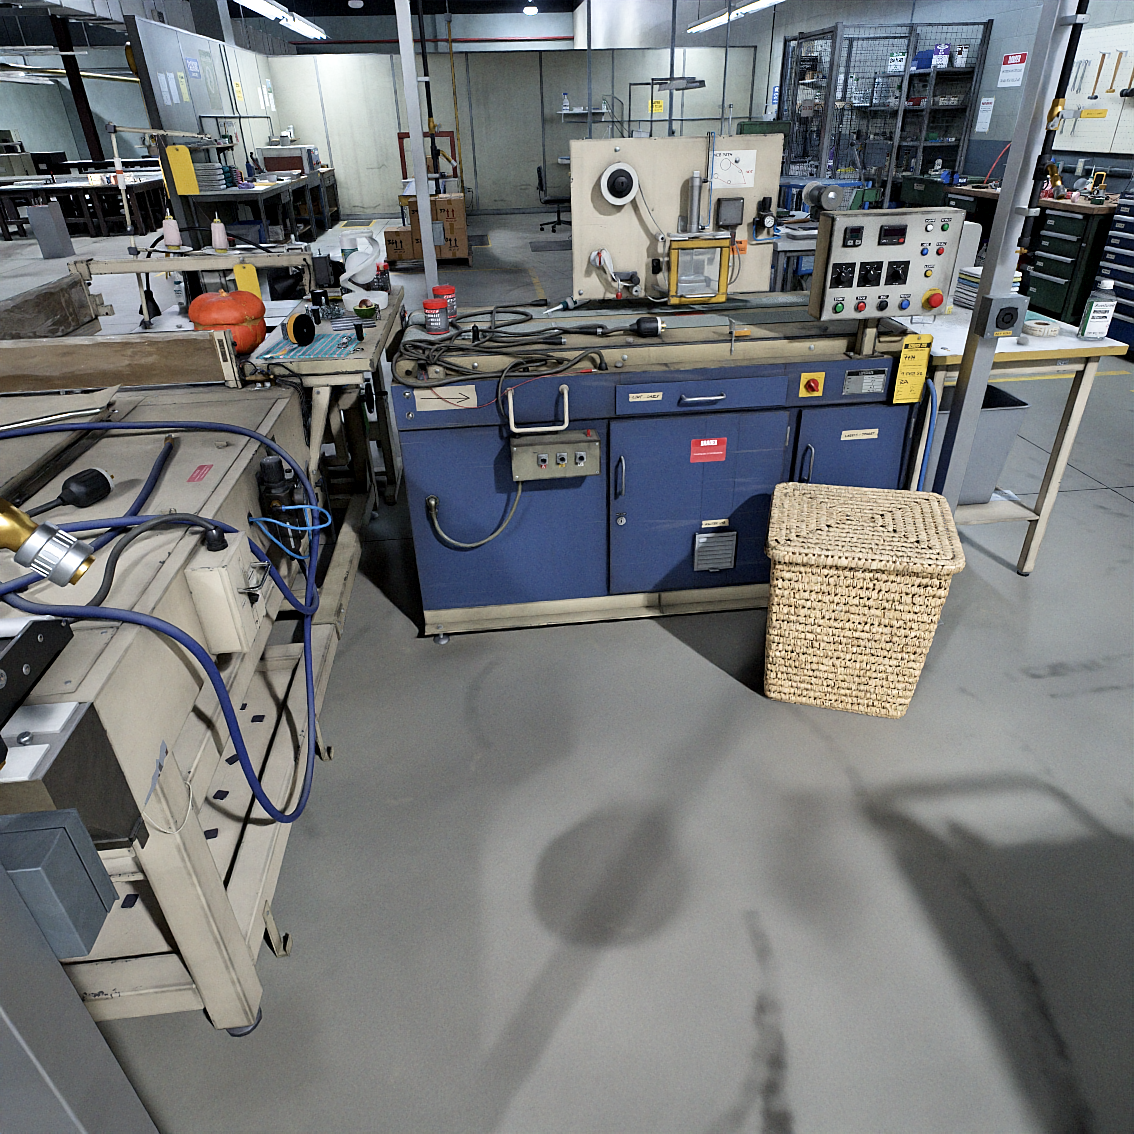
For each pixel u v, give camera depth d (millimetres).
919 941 1635
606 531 2515
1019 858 1808
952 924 1667
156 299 7912
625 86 13255
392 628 2688
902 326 2393
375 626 2701
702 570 2606
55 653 1011
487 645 2588
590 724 2241
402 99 12995
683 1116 1360
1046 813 1921
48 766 847
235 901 1549
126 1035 1505
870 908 1705
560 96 13223
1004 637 2558
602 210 2463
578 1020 1509
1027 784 2004
